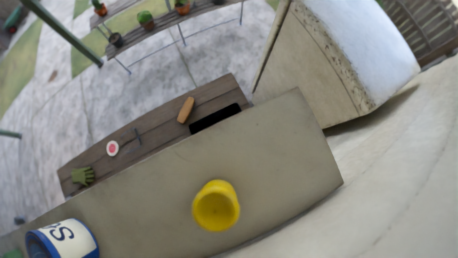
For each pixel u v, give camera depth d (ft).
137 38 5.220
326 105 2.369
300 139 0.956
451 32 2.166
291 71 2.854
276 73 3.419
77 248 0.664
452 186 0.258
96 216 0.877
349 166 1.168
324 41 1.768
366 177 0.824
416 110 1.130
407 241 0.280
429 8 2.637
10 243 0.748
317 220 0.758
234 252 0.831
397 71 1.662
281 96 0.990
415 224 0.303
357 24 1.749
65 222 0.757
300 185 0.920
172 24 5.289
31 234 0.469
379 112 2.159
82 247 0.706
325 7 1.770
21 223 5.050
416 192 0.440
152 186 0.914
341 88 1.899
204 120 3.163
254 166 0.934
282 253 0.659
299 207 0.902
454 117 0.511
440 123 0.618
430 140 0.604
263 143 0.951
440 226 0.209
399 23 4.649
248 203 0.906
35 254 0.447
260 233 0.882
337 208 0.750
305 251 0.597
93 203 0.889
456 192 0.226
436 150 0.504
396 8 4.310
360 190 0.758
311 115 0.976
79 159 3.333
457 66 0.897
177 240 0.872
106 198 0.897
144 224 0.881
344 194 0.823
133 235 0.868
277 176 0.927
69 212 0.871
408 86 2.309
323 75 2.120
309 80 2.491
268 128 0.963
